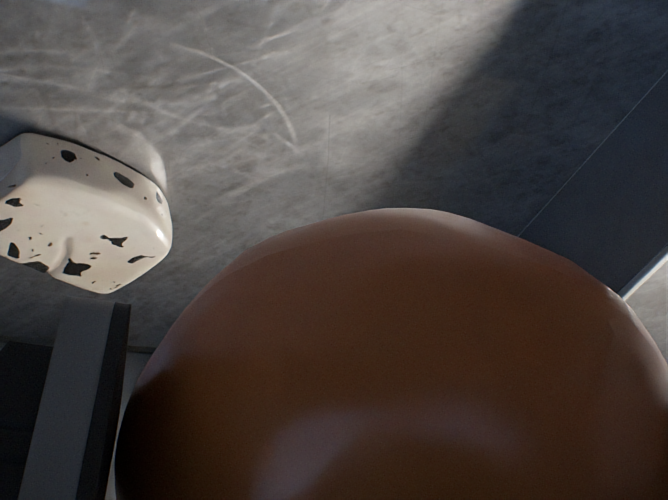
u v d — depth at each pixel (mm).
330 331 141
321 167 621
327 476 137
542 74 591
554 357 144
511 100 602
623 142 622
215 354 146
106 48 537
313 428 138
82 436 136
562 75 593
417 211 160
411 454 137
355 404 138
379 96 586
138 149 591
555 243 661
